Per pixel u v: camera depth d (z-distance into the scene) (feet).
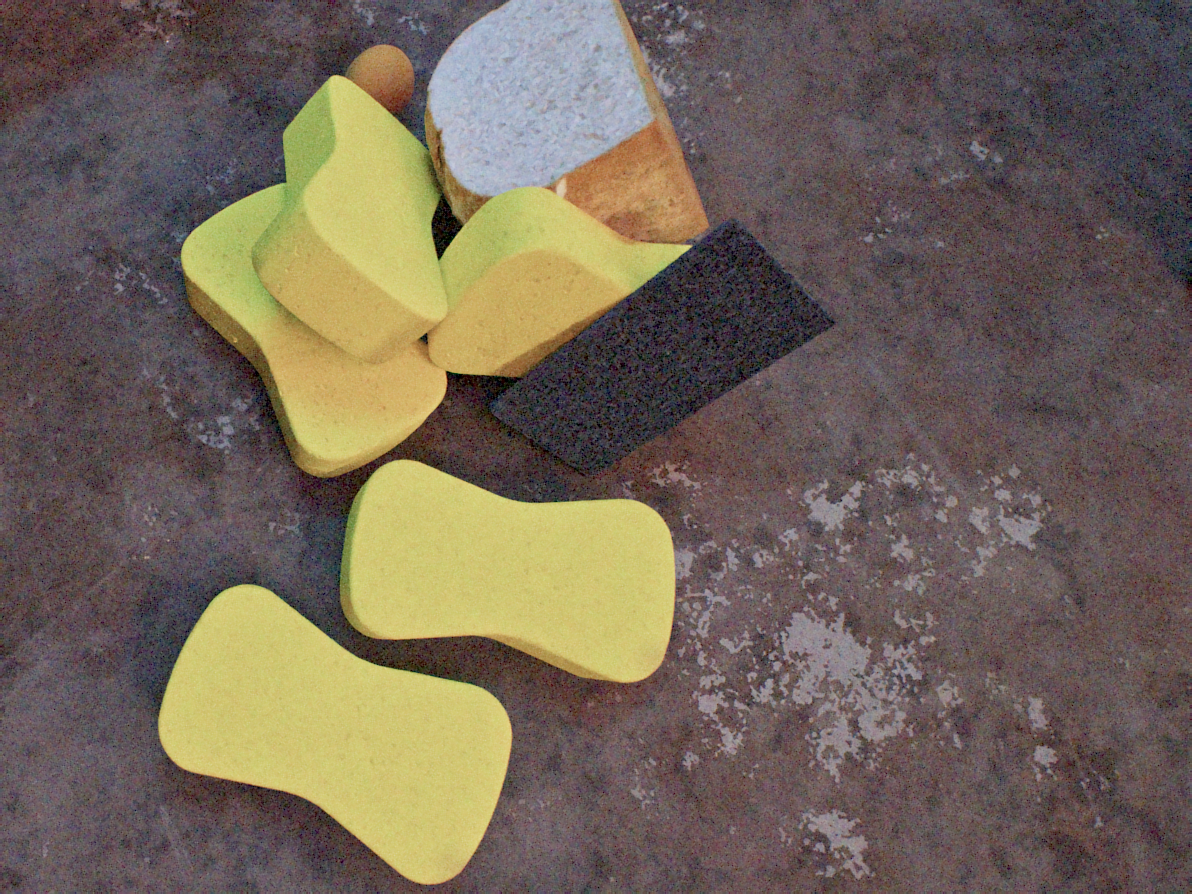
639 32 1.894
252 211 1.567
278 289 1.271
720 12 1.913
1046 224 1.775
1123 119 1.852
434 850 1.264
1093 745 1.484
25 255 1.712
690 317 1.286
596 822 1.434
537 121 1.307
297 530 1.564
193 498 1.577
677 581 1.551
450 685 1.331
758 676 1.506
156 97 1.823
